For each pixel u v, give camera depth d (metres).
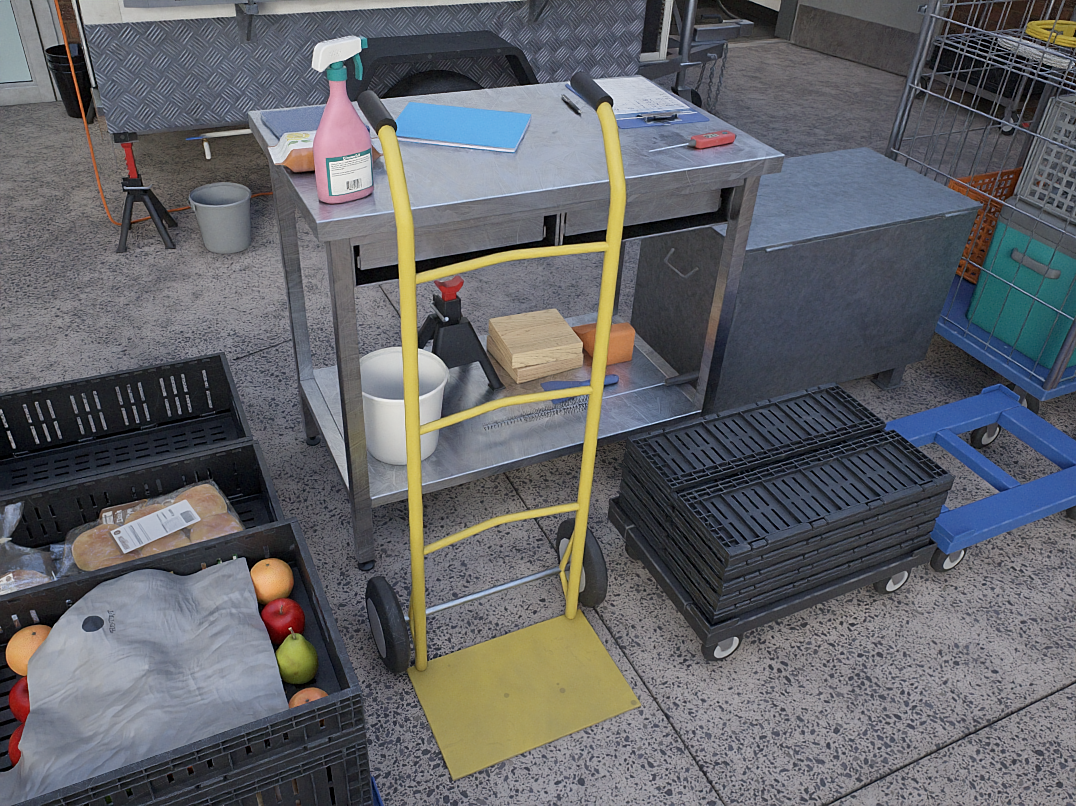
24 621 1.389
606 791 1.666
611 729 1.773
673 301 2.508
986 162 4.505
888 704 1.851
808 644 1.969
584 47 3.658
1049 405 2.770
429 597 2.026
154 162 3.998
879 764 1.738
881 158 2.720
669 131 1.975
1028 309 2.599
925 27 2.602
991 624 2.040
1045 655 1.975
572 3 3.532
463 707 1.789
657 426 2.245
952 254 2.525
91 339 2.817
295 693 1.367
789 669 1.912
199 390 2.292
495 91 2.149
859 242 2.327
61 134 4.220
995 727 1.819
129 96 3.033
